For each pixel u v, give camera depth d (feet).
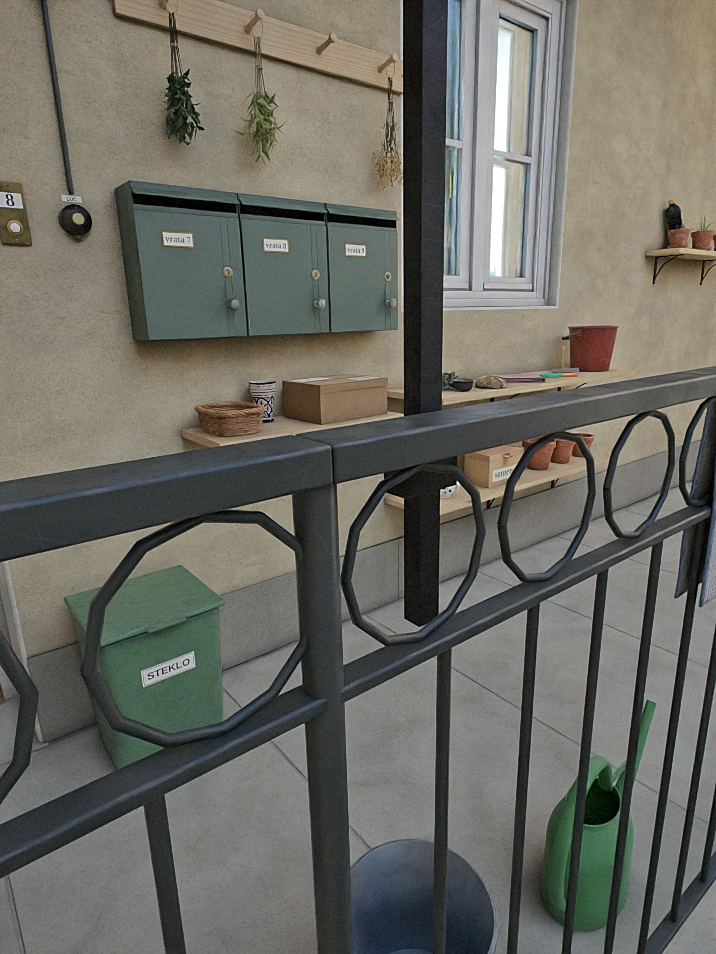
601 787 3.766
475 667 6.162
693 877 3.846
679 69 9.287
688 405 11.916
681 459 2.148
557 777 4.689
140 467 0.928
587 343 8.157
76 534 0.816
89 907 3.740
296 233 5.316
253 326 5.238
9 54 4.113
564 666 6.145
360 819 4.340
